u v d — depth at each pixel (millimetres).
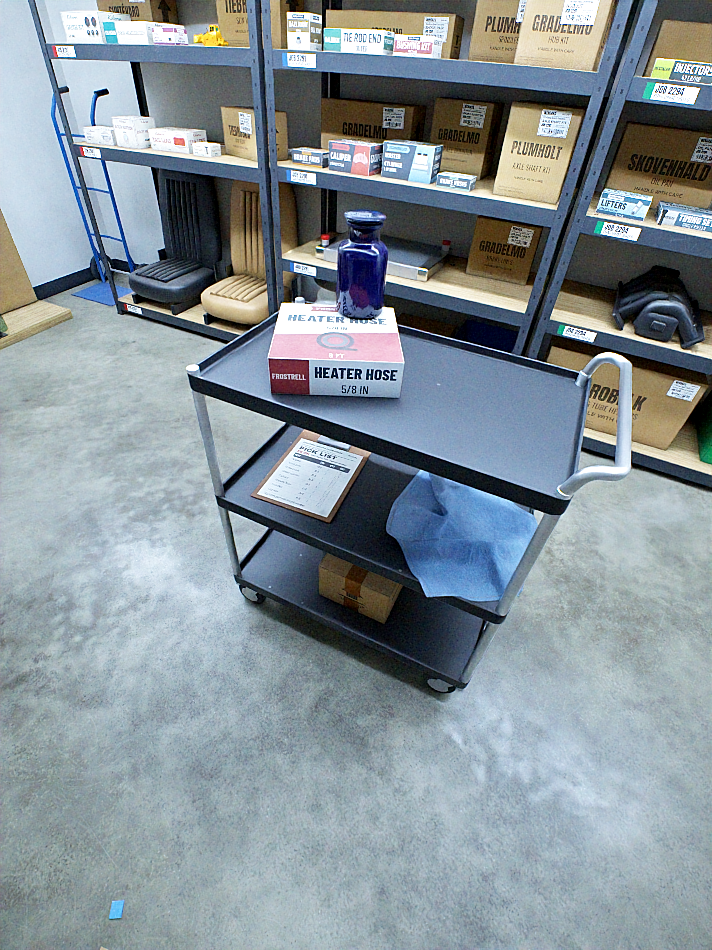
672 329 1733
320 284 2430
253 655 1366
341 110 2042
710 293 2046
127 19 2100
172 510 1774
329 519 1119
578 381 984
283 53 1695
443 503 1148
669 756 1213
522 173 1679
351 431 794
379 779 1143
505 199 1707
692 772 1185
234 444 2091
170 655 1349
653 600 1588
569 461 791
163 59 1896
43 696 1238
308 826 1062
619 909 971
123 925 911
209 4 2194
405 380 961
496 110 1846
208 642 1387
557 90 1429
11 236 2704
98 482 1862
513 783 1151
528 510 1185
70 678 1280
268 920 934
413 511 1138
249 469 1241
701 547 1784
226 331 2713
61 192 3016
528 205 1664
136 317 3011
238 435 2141
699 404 2355
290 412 832
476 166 1955
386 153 1828
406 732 1230
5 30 2411
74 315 2991
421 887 989
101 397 2309
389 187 1835
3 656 1311
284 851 1024
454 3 1817
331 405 876
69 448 2007
